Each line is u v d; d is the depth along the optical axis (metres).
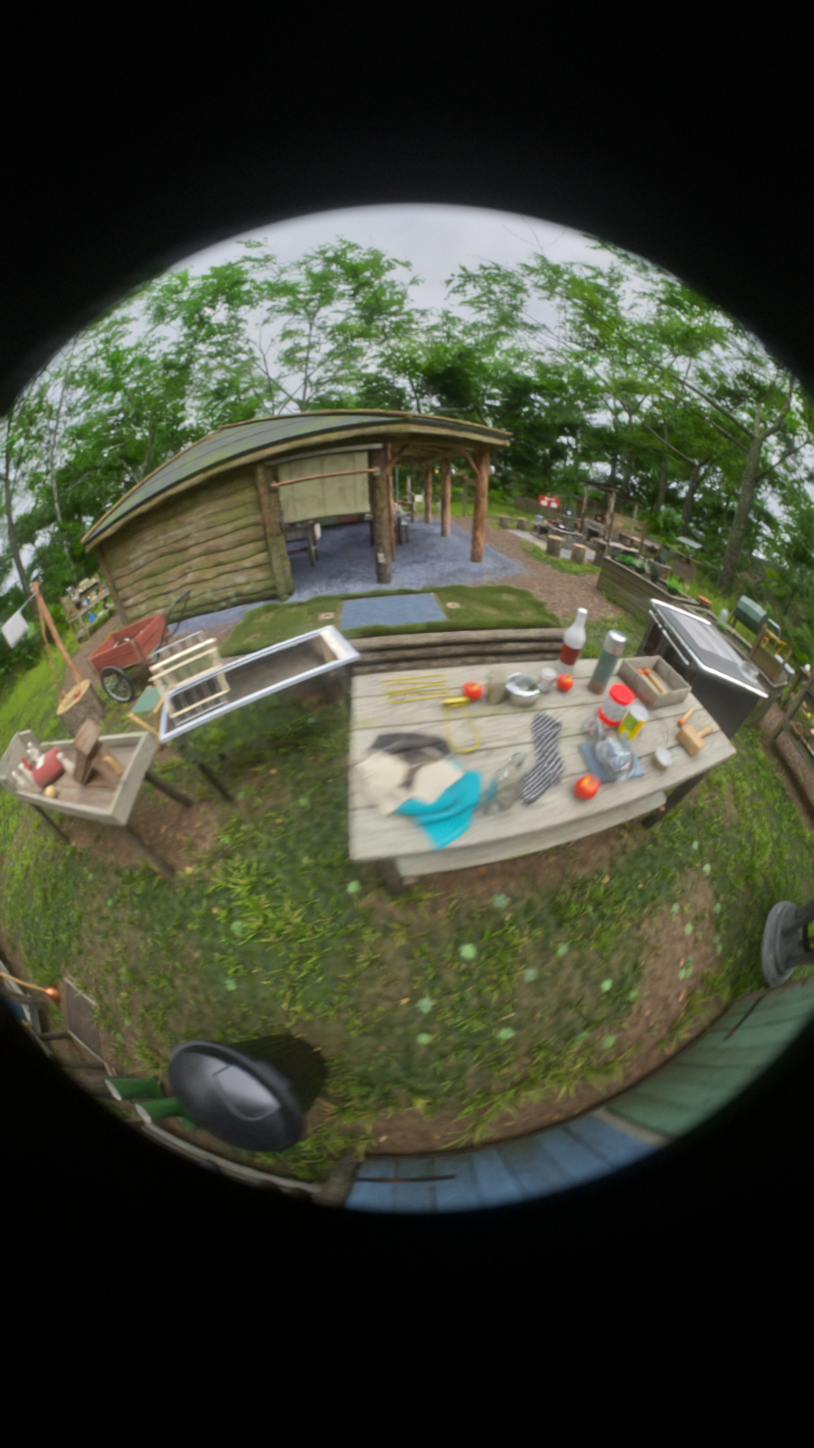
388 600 2.573
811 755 0.953
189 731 1.133
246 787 1.563
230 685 1.484
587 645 2.711
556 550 5.537
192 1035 0.449
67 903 0.652
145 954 0.695
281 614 2.456
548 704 0.985
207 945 0.858
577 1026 0.591
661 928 0.832
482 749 0.855
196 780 1.572
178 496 2.331
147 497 1.999
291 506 2.847
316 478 2.668
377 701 1.009
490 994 0.794
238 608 3.646
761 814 1.074
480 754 0.836
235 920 0.989
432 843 0.645
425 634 2.135
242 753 1.754
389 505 4.107
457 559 4.907
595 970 0.783
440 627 2.142
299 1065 0.399
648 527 7.918
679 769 0.734
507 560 4.998
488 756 0.830
